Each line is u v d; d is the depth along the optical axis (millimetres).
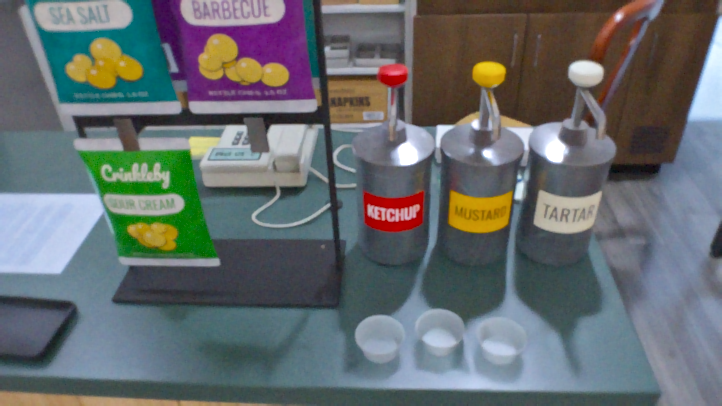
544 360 684
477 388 656
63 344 733
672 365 1728
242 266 834
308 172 1052
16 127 2570
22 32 2289
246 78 598
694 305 1926
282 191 1004
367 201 780
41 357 706
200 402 751
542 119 2373
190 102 638
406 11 2472
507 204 770
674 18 2086
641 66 2207
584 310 747
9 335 744
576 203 745
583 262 823
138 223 721
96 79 608
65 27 570
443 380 667
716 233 2084
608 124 2368
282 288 793
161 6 623
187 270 832
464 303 767
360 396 670
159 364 702
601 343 700
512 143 752
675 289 1992
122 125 657
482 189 741
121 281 819
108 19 563
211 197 998
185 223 726
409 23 2587
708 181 2530
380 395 667
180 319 763
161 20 630
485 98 716
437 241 862
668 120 2339
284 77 599
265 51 575
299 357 703
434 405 673
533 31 2152
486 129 734
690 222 2296
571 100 2313
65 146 1175
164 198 698
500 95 2320
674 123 2345
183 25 569
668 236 2231
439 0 2123
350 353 705
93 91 622
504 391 651
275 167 994
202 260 784
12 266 865
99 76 605
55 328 752
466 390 655
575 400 652
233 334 738
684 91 2257
